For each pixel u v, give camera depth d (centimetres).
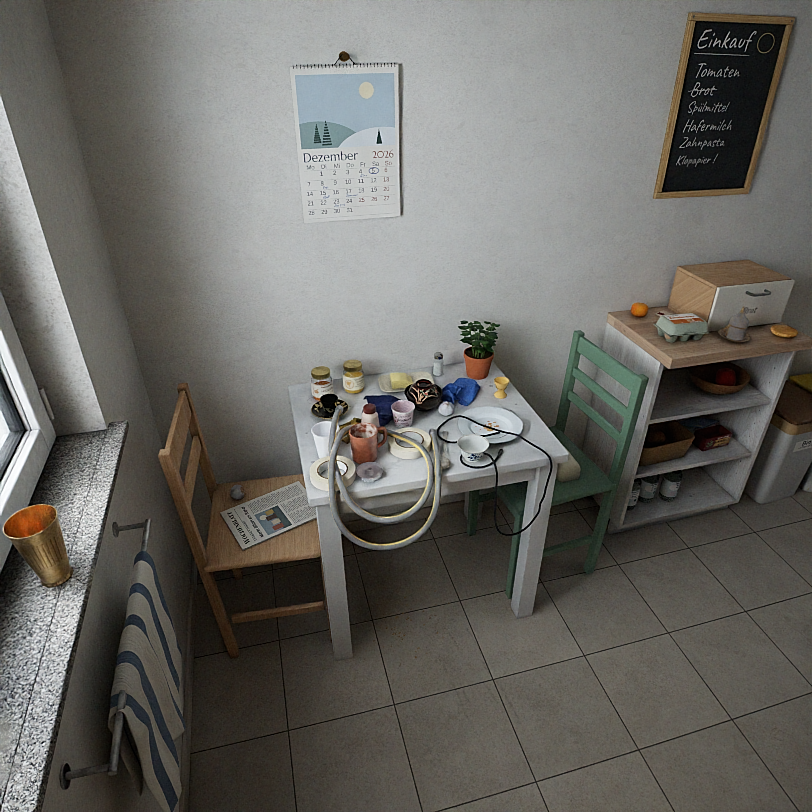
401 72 163.3
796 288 243.4
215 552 177.4
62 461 131.6
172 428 162.0
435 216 187.7
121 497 146.5
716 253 223.4
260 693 186.6
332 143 167.1
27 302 122.9
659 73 181.7
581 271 212.2
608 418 234.4
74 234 137.7
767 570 228.2
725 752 169.1
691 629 205.8
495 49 166.3
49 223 121.4
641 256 215.4
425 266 195.8
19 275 119.8
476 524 243.3
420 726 177.4
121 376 163.6
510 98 174.5
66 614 96.2
